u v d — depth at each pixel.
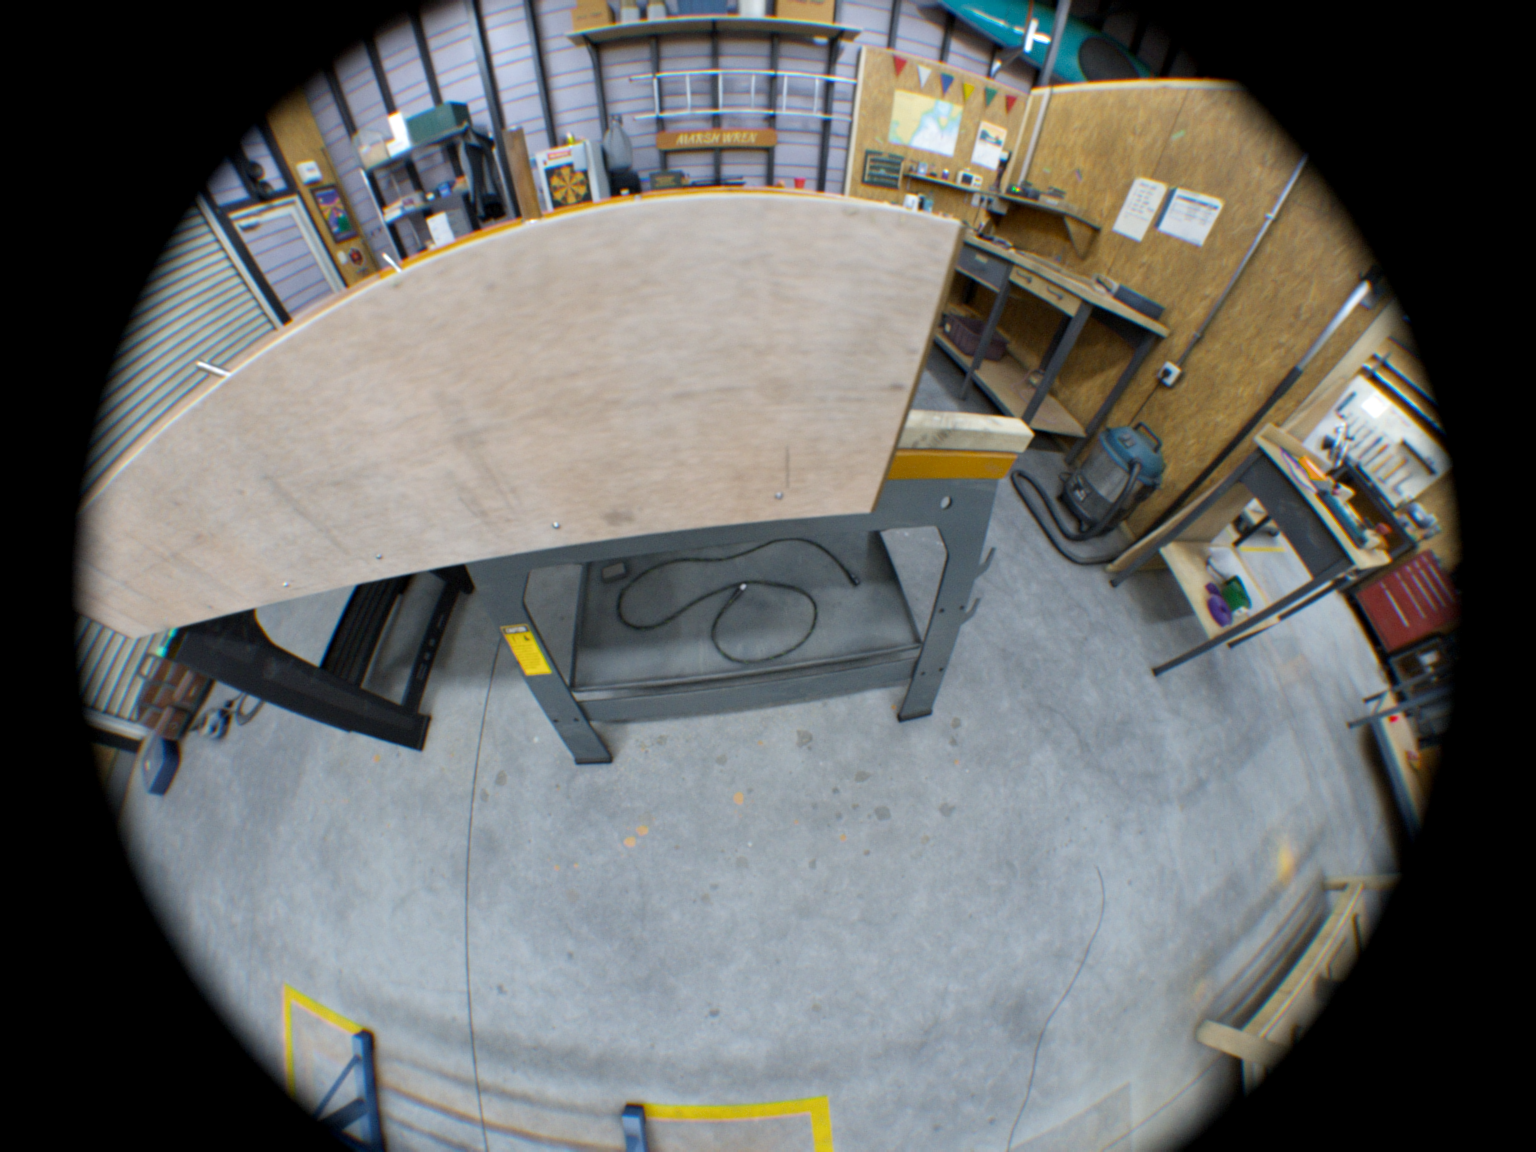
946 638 0.801
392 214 1.517
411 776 0.785
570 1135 0.322
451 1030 0.424
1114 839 0.740
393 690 0.917
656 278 0.168
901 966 0.624
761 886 0.740
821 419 0.278
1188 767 0.824
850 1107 0.417
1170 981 0.457
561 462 0.268
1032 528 1.385
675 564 0.945
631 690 0.990
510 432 0.232
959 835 0.796
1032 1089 0.378
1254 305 0.524
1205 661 1.049
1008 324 1.938
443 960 0.530
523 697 0.955
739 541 0.591
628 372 0.217
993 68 1.215
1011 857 0.753
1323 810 0.584
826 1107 0.420
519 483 0.274
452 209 1.937
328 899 0.520
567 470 0.276
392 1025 0.378
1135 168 0.680
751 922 0.691
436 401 0.191
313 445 0.172
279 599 0.294
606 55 1.192
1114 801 0.802
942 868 0.753
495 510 0.292
